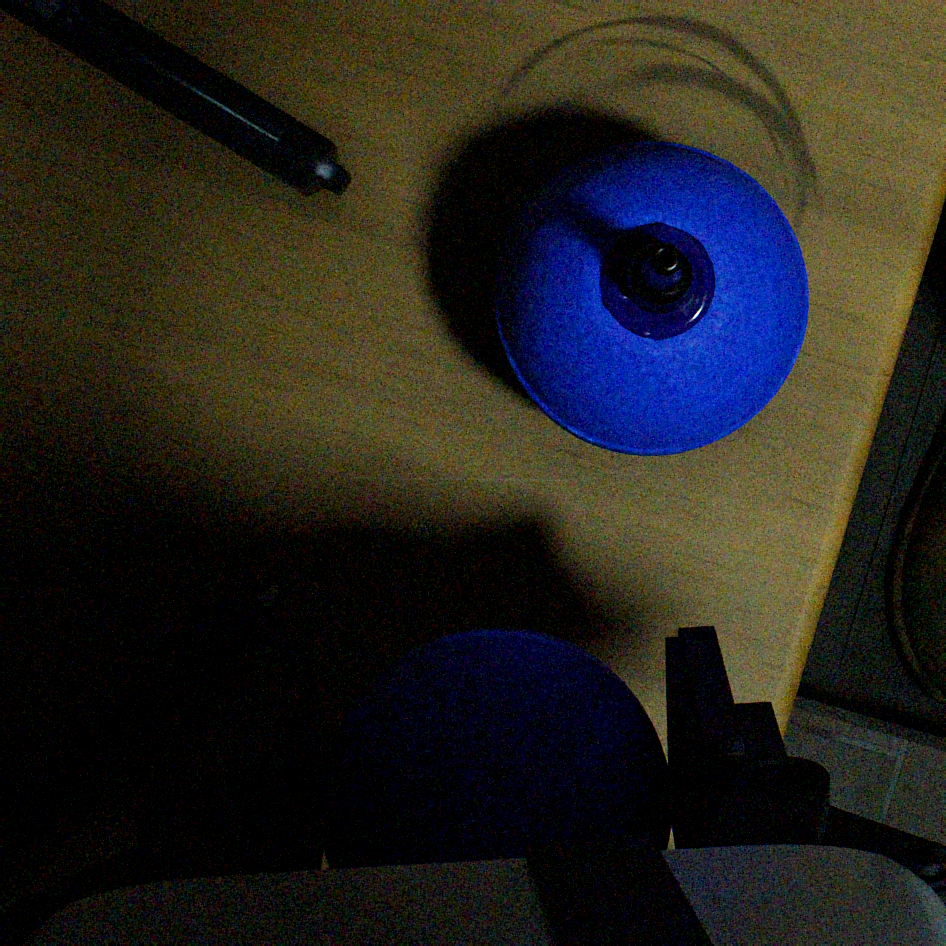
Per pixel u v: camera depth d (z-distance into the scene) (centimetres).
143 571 30.9
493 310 32.3
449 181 32.4
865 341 33.5
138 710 29.6
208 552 31.1
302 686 25.1
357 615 31.5
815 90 33.6
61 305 31.0
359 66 32.2
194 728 30.9
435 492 31.9
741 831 22.0
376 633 31.6
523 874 19.4
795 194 33.4
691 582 32.6
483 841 24.4
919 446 120.5
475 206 32.4
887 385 33.8
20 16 30.3
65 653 30.6
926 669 116.0
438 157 32.4
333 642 31.4
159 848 20.9
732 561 32.7
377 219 32.1
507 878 19.3
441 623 31.8
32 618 30.5
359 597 31.5
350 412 31.8
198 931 17.9
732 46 33.4
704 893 19.1
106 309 31.1
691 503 32.7
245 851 21.0
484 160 32.5
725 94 33.3
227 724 31.0
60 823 30.1
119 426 31.0
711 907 18.8
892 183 33.8
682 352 28.0
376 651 31.5
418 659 26.1
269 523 31.4
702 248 28.0
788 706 32.8
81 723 29.6
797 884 19.4
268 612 30.5
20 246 30.9
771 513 32.9
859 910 19.0
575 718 25.5
